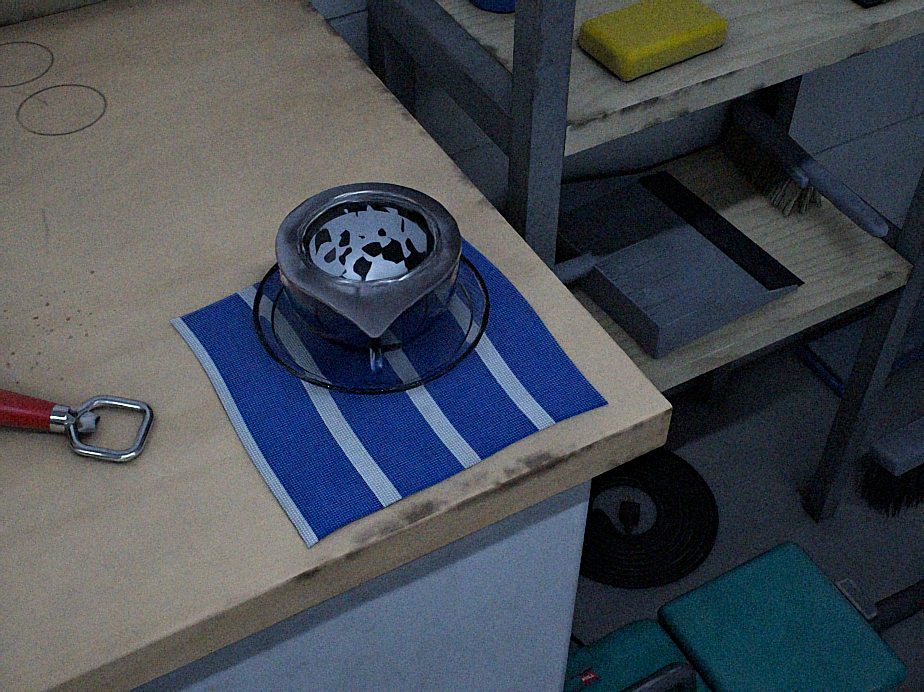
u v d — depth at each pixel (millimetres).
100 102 873
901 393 1890
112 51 920
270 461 641
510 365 692
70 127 851
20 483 631
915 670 1554
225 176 814
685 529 1701
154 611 578
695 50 982
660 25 975
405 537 620
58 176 812
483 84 963
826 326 1987
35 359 694
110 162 824
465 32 1017
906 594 1520
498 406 670
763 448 1810
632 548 1676
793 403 1874
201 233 773
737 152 1478
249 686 677
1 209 788
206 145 838
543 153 931
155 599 583
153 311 722
